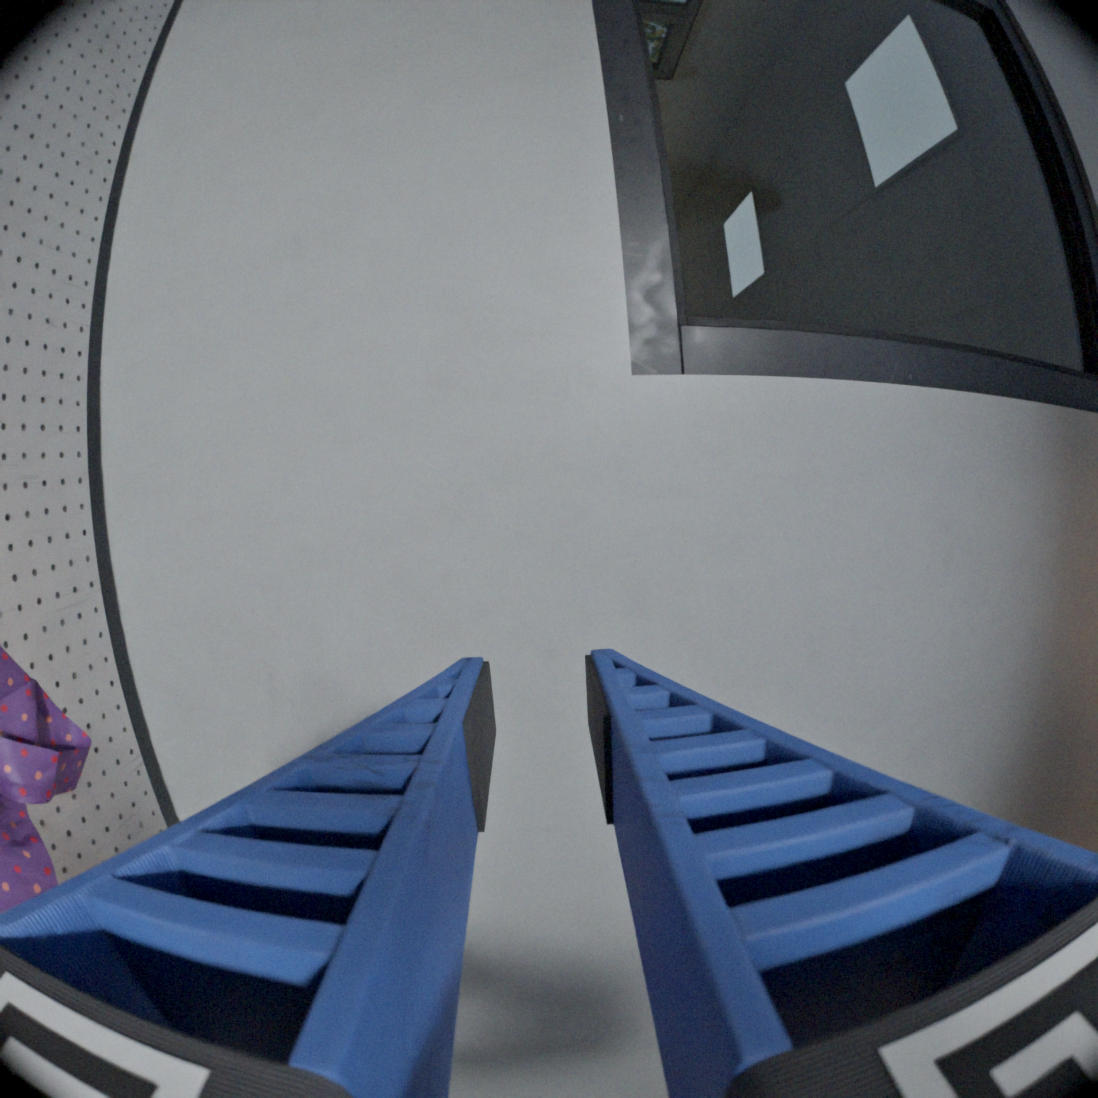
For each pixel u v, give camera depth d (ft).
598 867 1.778
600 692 0.256
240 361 1.444
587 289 1.457
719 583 1.616
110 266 1.340
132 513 1.503
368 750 0.209
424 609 1.595
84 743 1.140
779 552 1.607
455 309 1.453
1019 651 1.723
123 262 1.344
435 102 1.320
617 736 0.207
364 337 1.455
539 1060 2.020
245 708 1.631
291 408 1.479
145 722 1.631
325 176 1.351
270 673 1.613
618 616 1.620
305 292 1.420
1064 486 1.613
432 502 1.544
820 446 1.557
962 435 1.565
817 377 1.571
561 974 1.883
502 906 1.799
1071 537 1.653
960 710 1.748
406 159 1.357
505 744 1.678
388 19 1.230
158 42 1.131
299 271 1.406
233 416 1.472
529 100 1.333
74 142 0.879
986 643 1.705
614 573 1.598
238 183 1.330
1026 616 1.698
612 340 1.486
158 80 1.186
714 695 1.677
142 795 1.411
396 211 1.389
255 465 1.502
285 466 1.507
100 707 1.291
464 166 1.372
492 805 1.716
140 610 1.560
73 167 0.924
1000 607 1.683
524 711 1.660
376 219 1.391
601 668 0.284
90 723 1.229
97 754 1.232
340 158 1.342
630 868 0.180
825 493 1.582
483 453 1.527
